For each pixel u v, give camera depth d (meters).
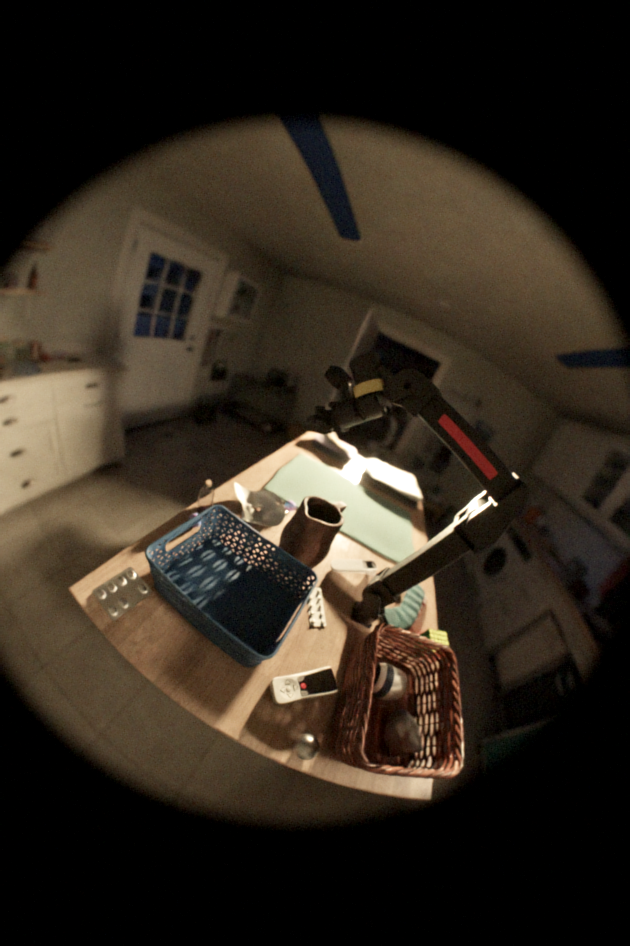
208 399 3.239
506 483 0.257
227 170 0.755
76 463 1.291
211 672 0.292
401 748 0.206
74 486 1.336
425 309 2.107
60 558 0.915
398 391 0.337
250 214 1.330
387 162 0.482
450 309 1.753
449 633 1.479
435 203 0.617
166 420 2.668
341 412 0.431
